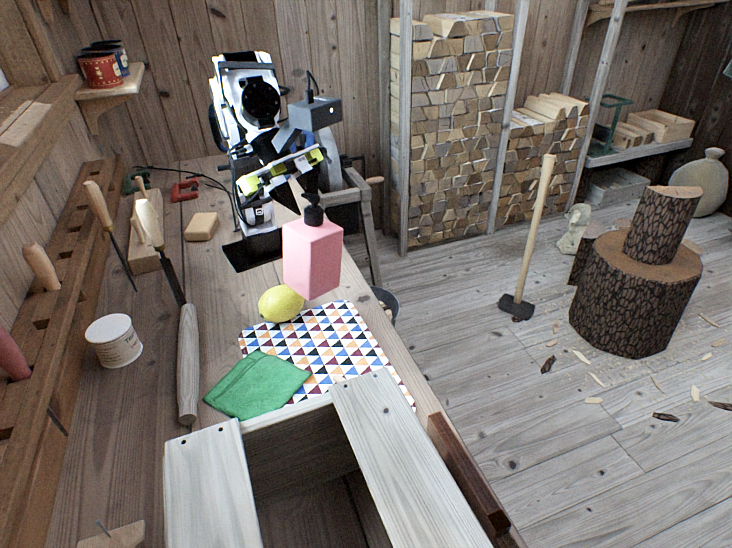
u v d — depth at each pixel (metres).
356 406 0.510
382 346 0.831
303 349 0.826
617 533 1.354
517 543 0.549
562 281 2.373
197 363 0.780
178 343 0.820
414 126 2.174
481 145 2.378
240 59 0.691
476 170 2.456
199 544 0.396
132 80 1.322
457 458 0.591
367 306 0.927
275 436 0.521
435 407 0.716
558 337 2.039
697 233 2.711
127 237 1.194
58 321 0.650
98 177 1.083
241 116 0.673
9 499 0.435
